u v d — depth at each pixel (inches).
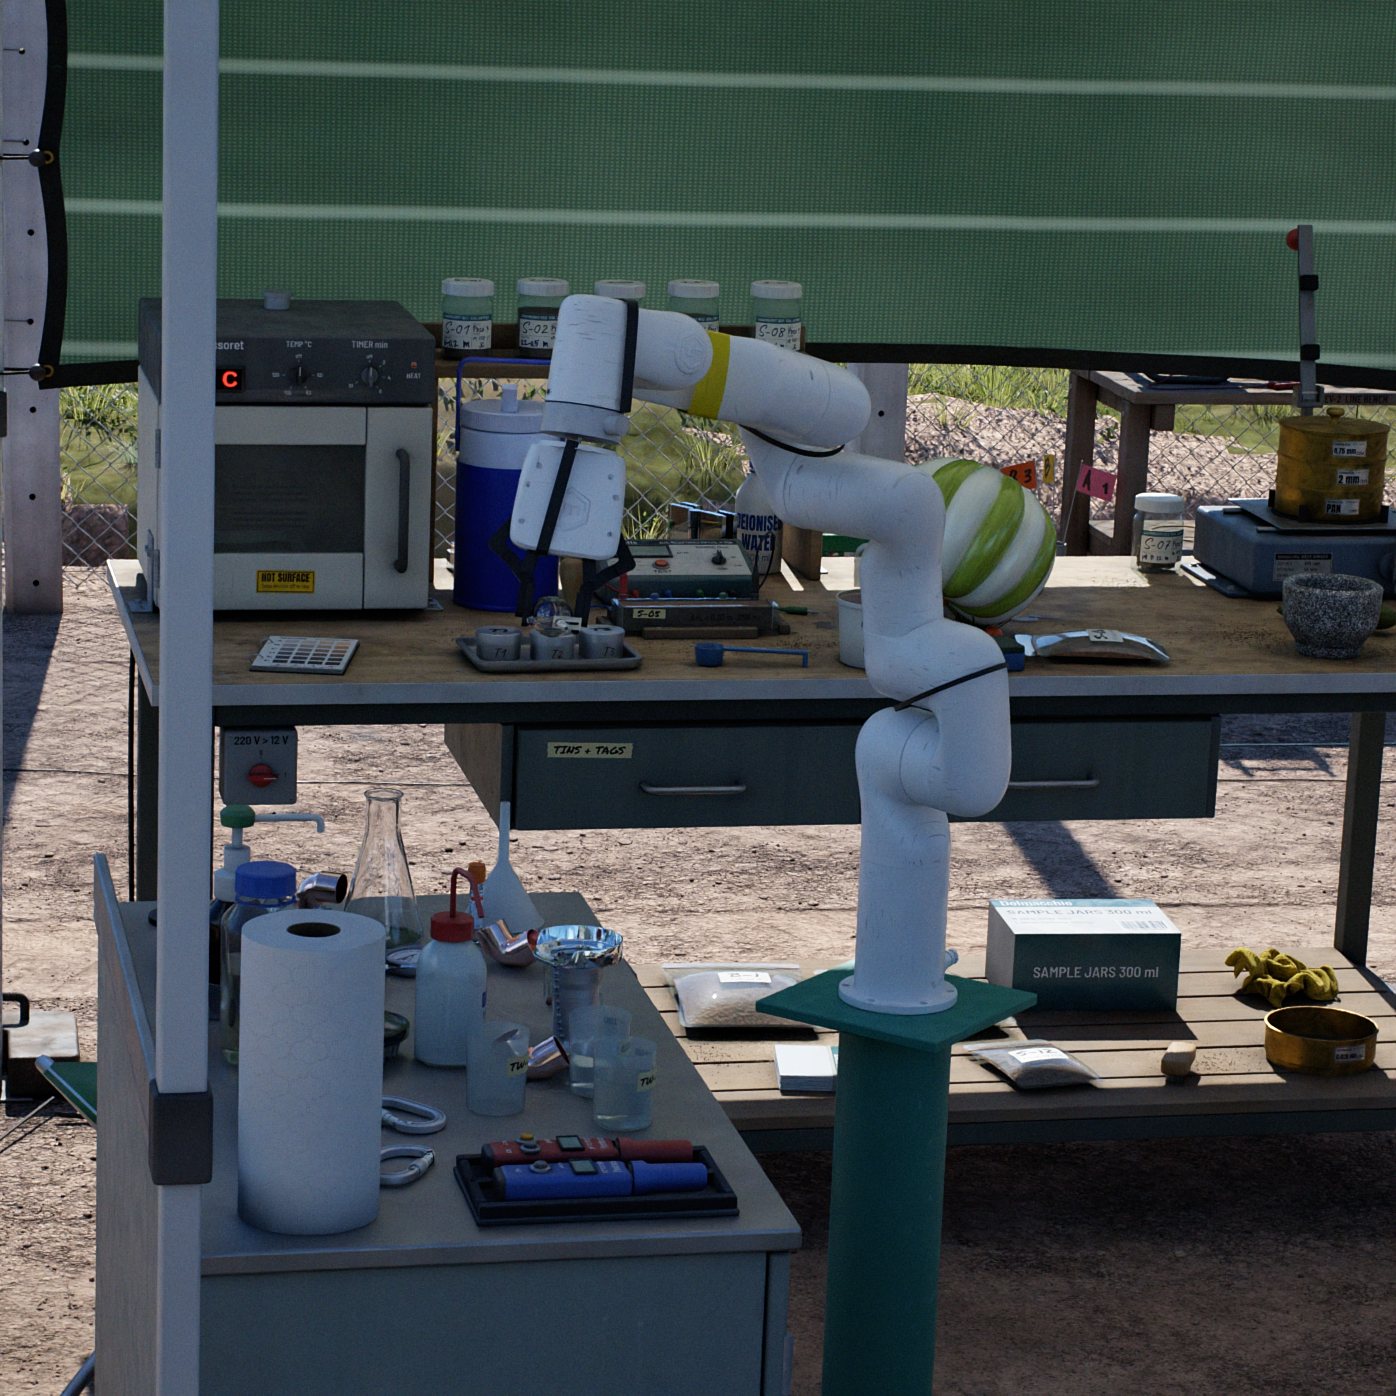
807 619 206.98
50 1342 189.82
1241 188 227.30
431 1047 136.05
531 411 204.60
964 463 201.03
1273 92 226.40
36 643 335.86
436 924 135.64
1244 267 228.72
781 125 219.75
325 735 308.49
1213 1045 214.73
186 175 98.69
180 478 100.45
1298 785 305.35
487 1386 122.10
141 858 216.08
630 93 217.19
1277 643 205.84
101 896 149.68
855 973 164.79
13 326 340.88
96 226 214.21
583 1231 121.75
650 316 145.61
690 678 192.51
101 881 150.12
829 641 201.96
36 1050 223.96
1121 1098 205.45
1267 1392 189.69
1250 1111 206.14
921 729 160.72
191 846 102.79
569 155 217.56
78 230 214.12
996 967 222.50
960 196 223.22
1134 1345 194.67
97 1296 156.40
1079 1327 196.63
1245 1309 199.87
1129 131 224.49
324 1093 119.56
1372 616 202.07
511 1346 121.96
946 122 221.86
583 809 193.78
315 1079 119.39
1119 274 226.44
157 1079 104.64
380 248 217.19
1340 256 229.58
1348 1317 199.41
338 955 118.65
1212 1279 203.68
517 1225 122.03
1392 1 226.31
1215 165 226.55
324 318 204.04
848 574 219.04
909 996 163.49
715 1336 123.35
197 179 98.78
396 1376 121.38
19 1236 203.03
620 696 191.66
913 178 222.41
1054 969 218.89
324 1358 120.73
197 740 102.16
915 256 223.57
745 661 196.66
